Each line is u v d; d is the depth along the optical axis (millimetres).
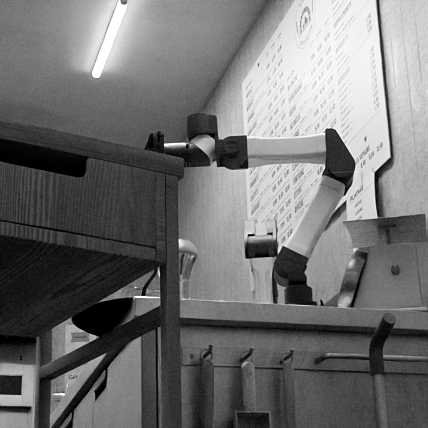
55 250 1693
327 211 2530
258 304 2330
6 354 5409
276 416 2296
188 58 4750
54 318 2032
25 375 5351
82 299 1929
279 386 2321
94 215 1718
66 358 2022
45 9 4358
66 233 1684
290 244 2495
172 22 4475
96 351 1926
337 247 3456
